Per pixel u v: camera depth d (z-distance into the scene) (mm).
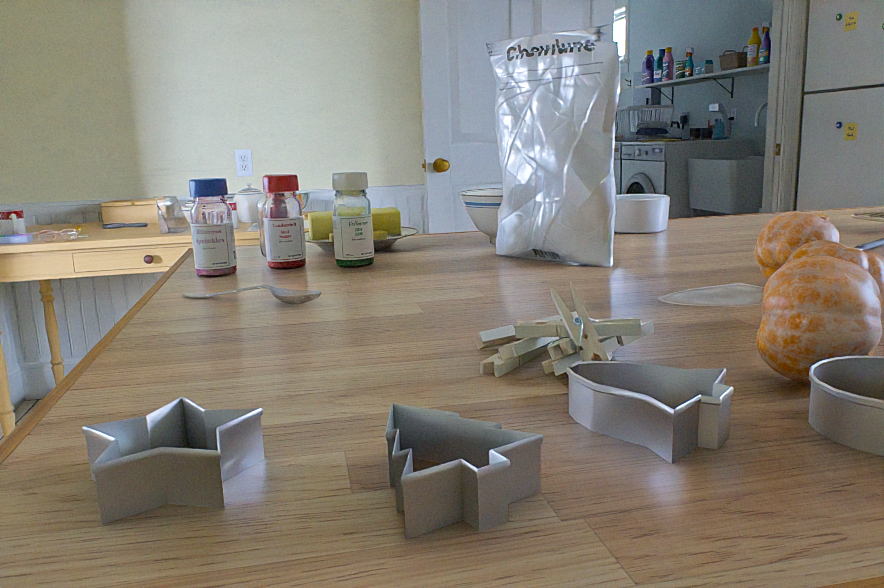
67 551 255
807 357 369
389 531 260
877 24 3120
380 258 870
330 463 317
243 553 249
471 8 3125
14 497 296
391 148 3327
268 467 316
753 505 269
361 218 798
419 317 573
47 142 3036
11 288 3113
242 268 834
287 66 3168
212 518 274
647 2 6722
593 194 744
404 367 448
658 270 732
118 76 3041
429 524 259
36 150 3034
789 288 373
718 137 5256
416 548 249
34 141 3025
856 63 3251
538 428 347
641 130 5614
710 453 314
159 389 423
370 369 447
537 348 462
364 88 3251
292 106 3204
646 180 5362
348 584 230
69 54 2989
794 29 3599
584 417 347
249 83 3150
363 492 290
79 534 266
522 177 798
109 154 3093
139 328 570
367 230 806
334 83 3221
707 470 298
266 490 295
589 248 767
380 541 254
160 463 282
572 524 260
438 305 612
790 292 371
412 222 3408
